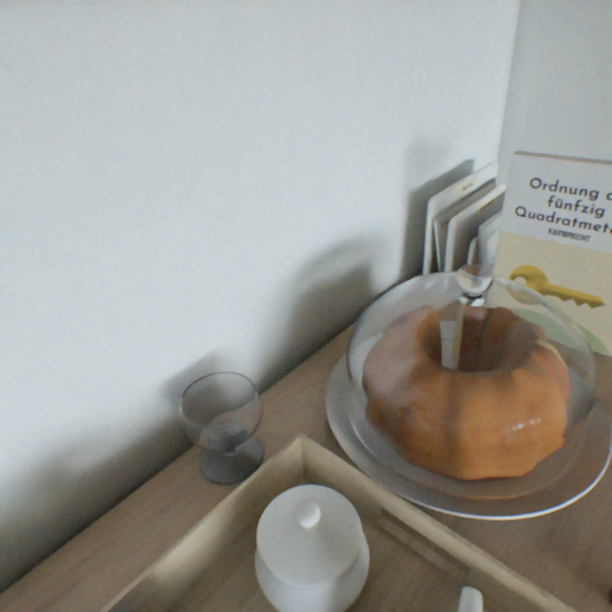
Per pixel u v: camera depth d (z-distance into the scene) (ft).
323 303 2.160
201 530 1.233
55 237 1.180
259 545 1.112
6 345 1.173
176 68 1.281
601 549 1.287
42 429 1.315
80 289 1.271
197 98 1.356
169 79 1.275
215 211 1.531
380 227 2.326
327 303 2.185
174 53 1.263
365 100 1.931
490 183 2.730
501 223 2.012
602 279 1.841
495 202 2.586
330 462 1.394
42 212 1.140
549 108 2.832
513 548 1.306
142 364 1.503
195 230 1.495
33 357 1.233
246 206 1.625
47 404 1.303
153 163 1.317
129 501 1.524
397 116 2.138
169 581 1.187
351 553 1.078
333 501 1.184
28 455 1.308
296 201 1.808
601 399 1.753
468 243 2.480
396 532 1.319
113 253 1.310
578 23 2.562
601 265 1.821
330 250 2.073
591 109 2.692
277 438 1.705
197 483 1.564
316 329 2.183
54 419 1.333
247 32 1.413
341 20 1.688
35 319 1.206
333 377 1.873
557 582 1.223
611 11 2.449
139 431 1.579
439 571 1.234
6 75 1.002
